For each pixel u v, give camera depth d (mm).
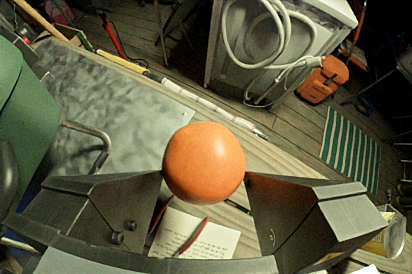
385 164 1130
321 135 1180
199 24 1513
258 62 769
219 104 1211
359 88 1412
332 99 1312
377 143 1198
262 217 85
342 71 855
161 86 290
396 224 132
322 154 1123
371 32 2027
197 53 1367
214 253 208
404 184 982
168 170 117
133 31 1451
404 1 1184
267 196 81
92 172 222
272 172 250
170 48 1380
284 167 254
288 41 566
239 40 719
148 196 99
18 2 198
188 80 1266
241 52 788
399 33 1155
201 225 204
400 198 956
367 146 1175
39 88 122
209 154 104
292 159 259
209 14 1589
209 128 116
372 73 1551
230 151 109
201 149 106
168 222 220
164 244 209
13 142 100
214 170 102
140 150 249
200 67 1315
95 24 1504
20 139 107
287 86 877
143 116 268
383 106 1374
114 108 270
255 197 101
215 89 1235
